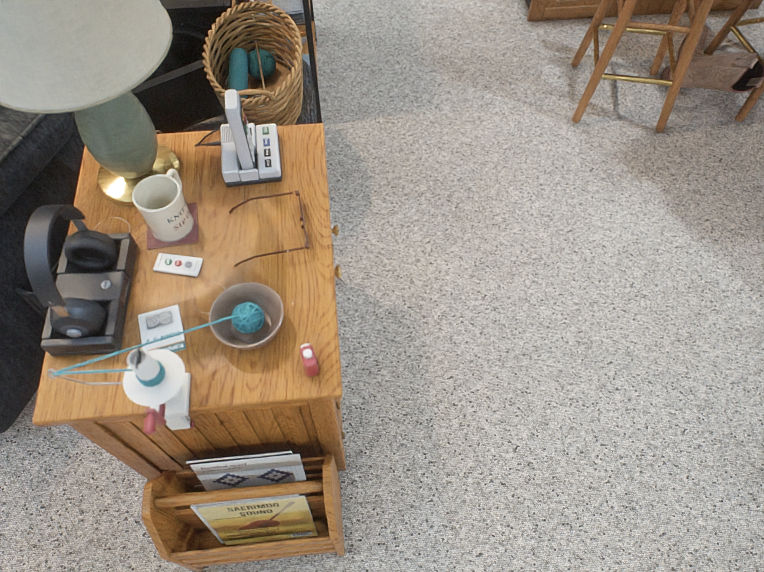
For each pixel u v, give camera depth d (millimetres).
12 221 1270
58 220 1383
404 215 1929
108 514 1471
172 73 1724
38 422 972
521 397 1632
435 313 1755
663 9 2424
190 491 1359
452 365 1675
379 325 1734
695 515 1486
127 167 1118
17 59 810
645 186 2000
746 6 2023
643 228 1915
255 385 1006
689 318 1757
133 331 1052
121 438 1162
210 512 1190
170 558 1190
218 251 1137
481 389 1641
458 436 1577
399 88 2214
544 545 1448
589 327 1739
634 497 1506
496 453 1556
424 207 1945
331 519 1153
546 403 1624
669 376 1667
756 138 2113
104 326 1020
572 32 2382
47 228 893
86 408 983
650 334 1730
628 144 2091
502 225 1914
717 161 2058
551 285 1807
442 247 1870
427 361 1680
